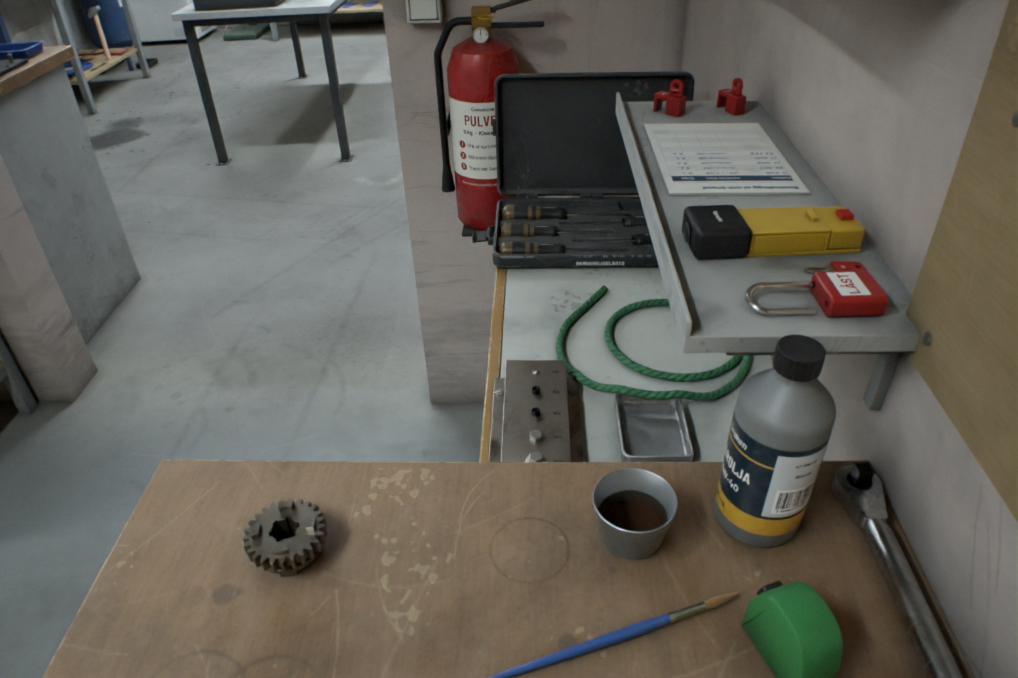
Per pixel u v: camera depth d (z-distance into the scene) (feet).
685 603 1.767
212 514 2.045
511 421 2.647
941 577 1.733
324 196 10.804
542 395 2.760
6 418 6.854
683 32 4.802
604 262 3.700
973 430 1.520
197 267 9.170
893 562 1.756
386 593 1.819
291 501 1.937
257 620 1.762
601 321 3.344
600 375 3.022
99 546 5.565
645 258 3.678
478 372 6.634
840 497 1.987
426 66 4.998
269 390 7.099
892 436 1.998
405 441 6.457
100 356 7.652
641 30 4.805
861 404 2.199
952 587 1.683
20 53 6.975
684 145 2.767
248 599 1.812
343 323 8.018
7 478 6.189
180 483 2.147
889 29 1.973
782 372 1.636
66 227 7.495
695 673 1.617
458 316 6.266
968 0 1.588
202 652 1.692
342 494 2.097
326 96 14.911
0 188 6.001
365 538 1.964
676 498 1.854
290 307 8.322
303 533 1.867
